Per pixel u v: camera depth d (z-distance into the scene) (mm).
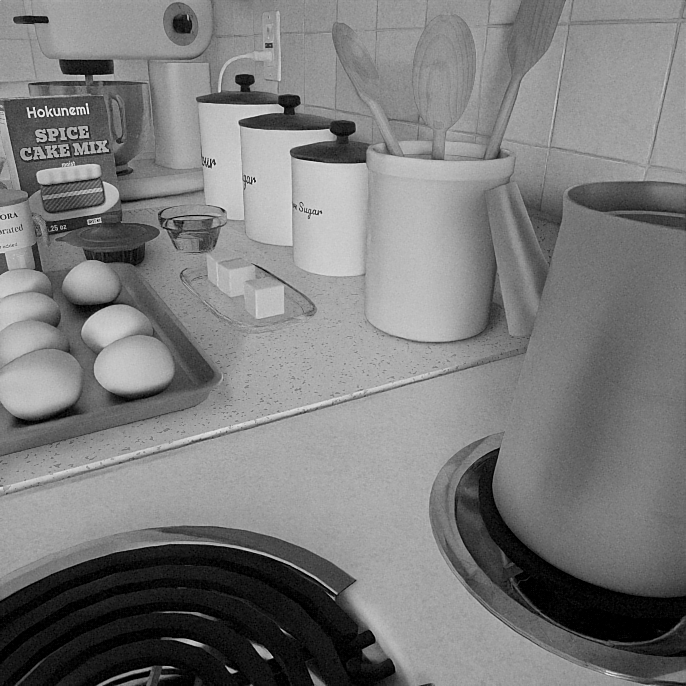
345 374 509
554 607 345
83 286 606
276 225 827
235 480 380
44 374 418
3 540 329
